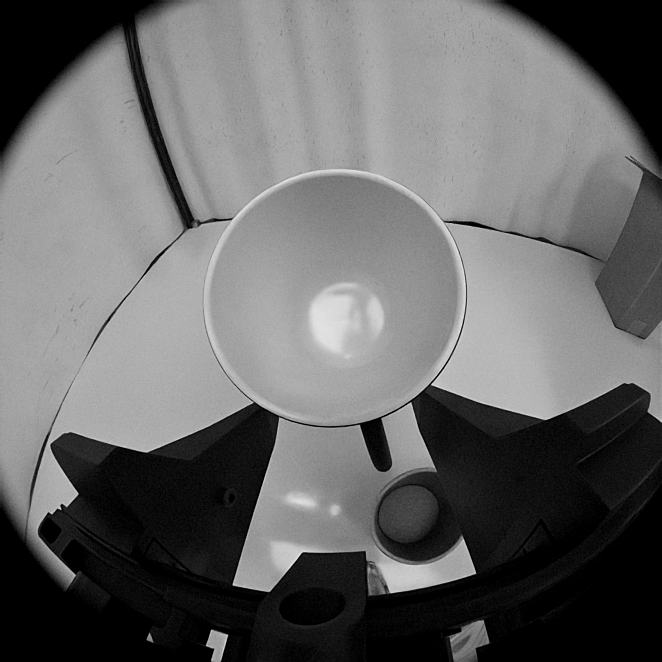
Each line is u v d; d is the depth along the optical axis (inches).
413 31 7.16
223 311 3.52
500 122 10.79
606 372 8.27
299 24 7.80
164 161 16.59
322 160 16.80
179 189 19.57
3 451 4.63
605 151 7.49
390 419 9.29
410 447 8.48
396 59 9.42
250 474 2.86
